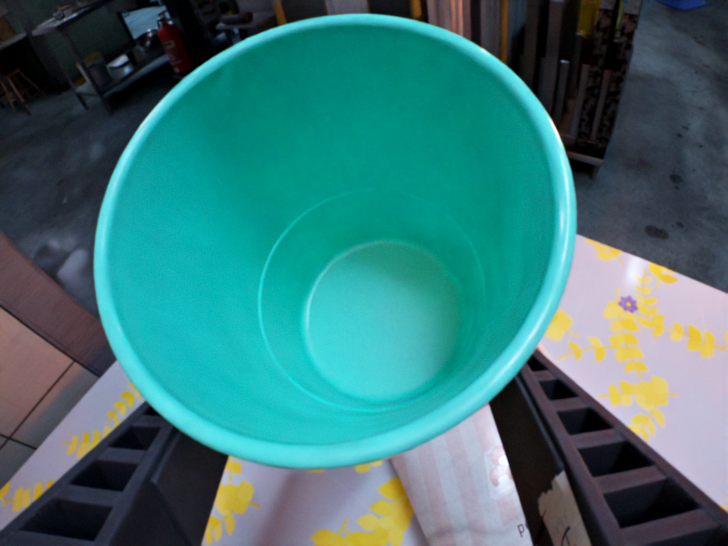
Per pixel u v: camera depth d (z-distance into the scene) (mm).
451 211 113
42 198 2346
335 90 84
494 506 217
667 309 330
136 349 54
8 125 3696
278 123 89
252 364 93
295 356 129
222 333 88
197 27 2688
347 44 73
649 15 2766
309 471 298
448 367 136
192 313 79
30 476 317
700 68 2129
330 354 144
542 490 59
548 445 58
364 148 104
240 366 85
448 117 80
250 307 110
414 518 265
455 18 275
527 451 67
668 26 2596
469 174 90
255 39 69
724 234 1317
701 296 331
